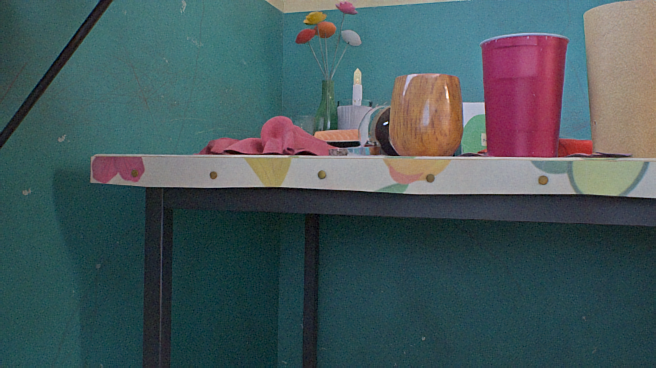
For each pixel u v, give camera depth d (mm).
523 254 1248
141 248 904
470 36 1284
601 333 1202
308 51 1397
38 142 709
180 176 671
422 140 636
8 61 666
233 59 1177
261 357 1328
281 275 1415
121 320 861
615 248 1195
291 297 1406
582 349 1213
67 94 753
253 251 1279
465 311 1284
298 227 1402
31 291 703
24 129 689
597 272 1205
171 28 970
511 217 611
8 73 667
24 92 688
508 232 1258
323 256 1383
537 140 606
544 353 1235
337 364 1371
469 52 1284
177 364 1004
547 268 1234
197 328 1063
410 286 1321
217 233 1127
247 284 1254
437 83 635
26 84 691
